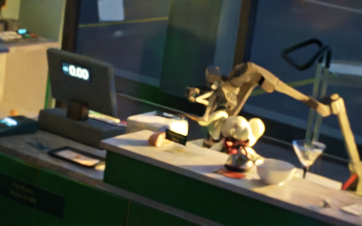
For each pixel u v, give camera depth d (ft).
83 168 11.384
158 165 10.458
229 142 11.722
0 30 17.660
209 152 10.927
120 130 12.412
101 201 11.048
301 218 9.709
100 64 12.021
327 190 10.163
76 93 12.454
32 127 12.380
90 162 11.556
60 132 12.493
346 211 9.610
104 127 12.255
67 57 12.281
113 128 12.302
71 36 18.290
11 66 18.640
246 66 11.918
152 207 10.719
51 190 11.431
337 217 9.413
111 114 12.253
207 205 10.288
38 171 11.507
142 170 10.688
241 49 16.304
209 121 11.817
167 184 10.532
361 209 9.711
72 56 12.246
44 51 18.153
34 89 18.395
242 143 11.725
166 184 10.539
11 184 11.749
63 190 11.332
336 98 12.137
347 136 12.302
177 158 10.570
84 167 11.423
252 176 10.299
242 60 16.322
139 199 10.816
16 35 17.615
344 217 9.437
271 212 9.884
